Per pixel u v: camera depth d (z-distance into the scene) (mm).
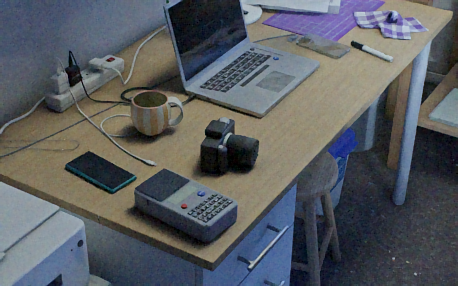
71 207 1790
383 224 2919
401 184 2960
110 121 2062
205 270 1689
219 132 1864
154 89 2197
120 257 1800
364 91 2205
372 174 3169
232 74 2243
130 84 2217
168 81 2234
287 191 1865
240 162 1885
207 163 1871
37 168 1890
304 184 2349
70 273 1673
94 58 2195
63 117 2074
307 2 2594
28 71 2082
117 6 2318
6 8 1950
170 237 1696
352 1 2683
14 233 1620
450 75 3328
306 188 2332
